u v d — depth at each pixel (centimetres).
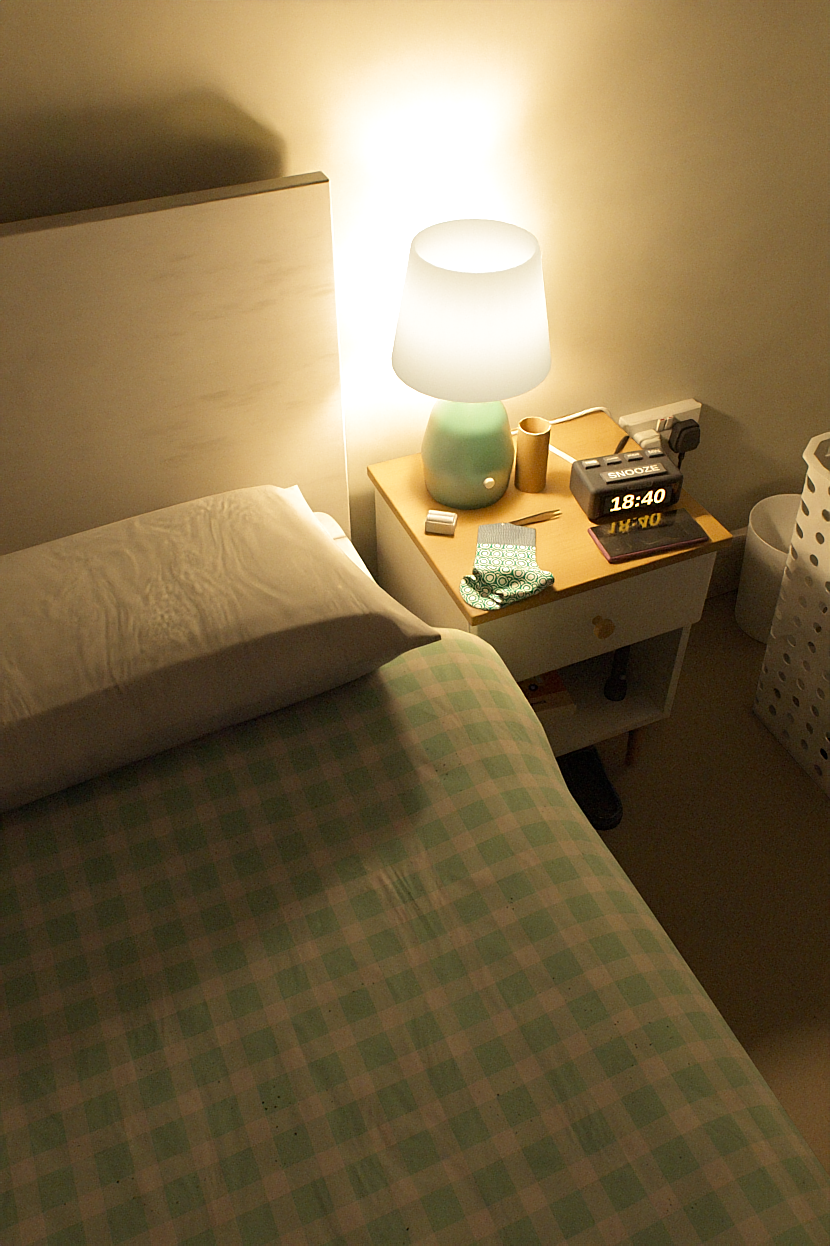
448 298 126.9
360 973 96.9
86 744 104.3
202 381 135.1
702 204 156.3
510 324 129.0
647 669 174.7
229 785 110.0
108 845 105.1
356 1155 85.6
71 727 103.9
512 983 95.7
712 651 206.2
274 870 104.7
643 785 182.8
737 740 190.0
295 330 135.9
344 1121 87.5
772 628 181.7
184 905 101.9
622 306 162.3
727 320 173.0
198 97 118.8
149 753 110.6
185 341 130.7
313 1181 84.2
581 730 171.4
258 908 101.8
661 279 162.1
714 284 167.0
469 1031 92.9
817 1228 81.8
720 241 162.1
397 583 164.4
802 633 172.4
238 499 133.6
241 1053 91.6
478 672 122.7
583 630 147.8
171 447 139.4
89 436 133.6
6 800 103.3
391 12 121.4
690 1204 82.0
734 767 185.6
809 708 177.3
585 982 95.1
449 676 120.3
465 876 103.5
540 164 141.4
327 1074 90.3
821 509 157.9
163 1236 81.3
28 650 108.7
